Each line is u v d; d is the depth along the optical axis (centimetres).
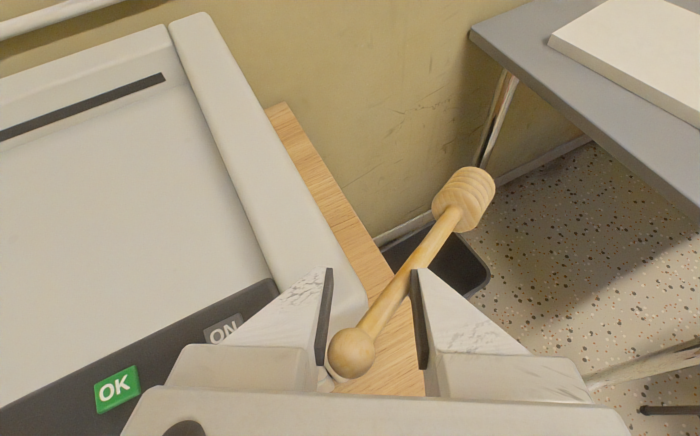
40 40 41.5
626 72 55.4
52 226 30.2
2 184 33.1
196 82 31.3
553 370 6.9
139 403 5.4
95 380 19.6
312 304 9.4
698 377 98.9
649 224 123.1
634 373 75.9
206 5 46.6
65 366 24.1
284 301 9.6
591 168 136.6
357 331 9.4
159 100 37.4
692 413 82.5
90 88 34.6
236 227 28.6
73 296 26.7
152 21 45.2
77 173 33.0
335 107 69.8
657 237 120.4
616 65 56.4
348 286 20.6
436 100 82.1
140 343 20.4
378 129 80.5
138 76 35.7
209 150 33.2
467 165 113.0
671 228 121.7
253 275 26.4
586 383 93.2
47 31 41.2
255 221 23.5
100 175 32.7
